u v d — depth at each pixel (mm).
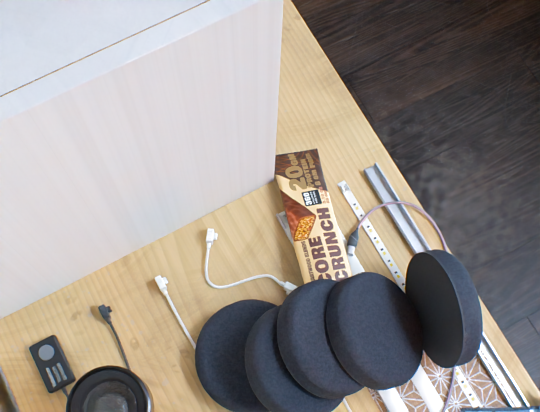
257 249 947
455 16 1964
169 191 834
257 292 931
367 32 1949
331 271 909
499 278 1760
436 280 840
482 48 1937
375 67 1919
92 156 676
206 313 923
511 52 1934
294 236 926
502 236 1790
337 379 824
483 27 1955
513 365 907
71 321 919
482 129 1871
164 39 581
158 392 895
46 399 892
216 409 890
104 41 580
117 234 868
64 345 911
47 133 606
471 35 1948
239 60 657
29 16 586
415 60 1926
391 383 831
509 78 1913
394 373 833
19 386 896
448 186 1826
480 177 1834
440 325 849
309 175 960
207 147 782
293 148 988
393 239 952
